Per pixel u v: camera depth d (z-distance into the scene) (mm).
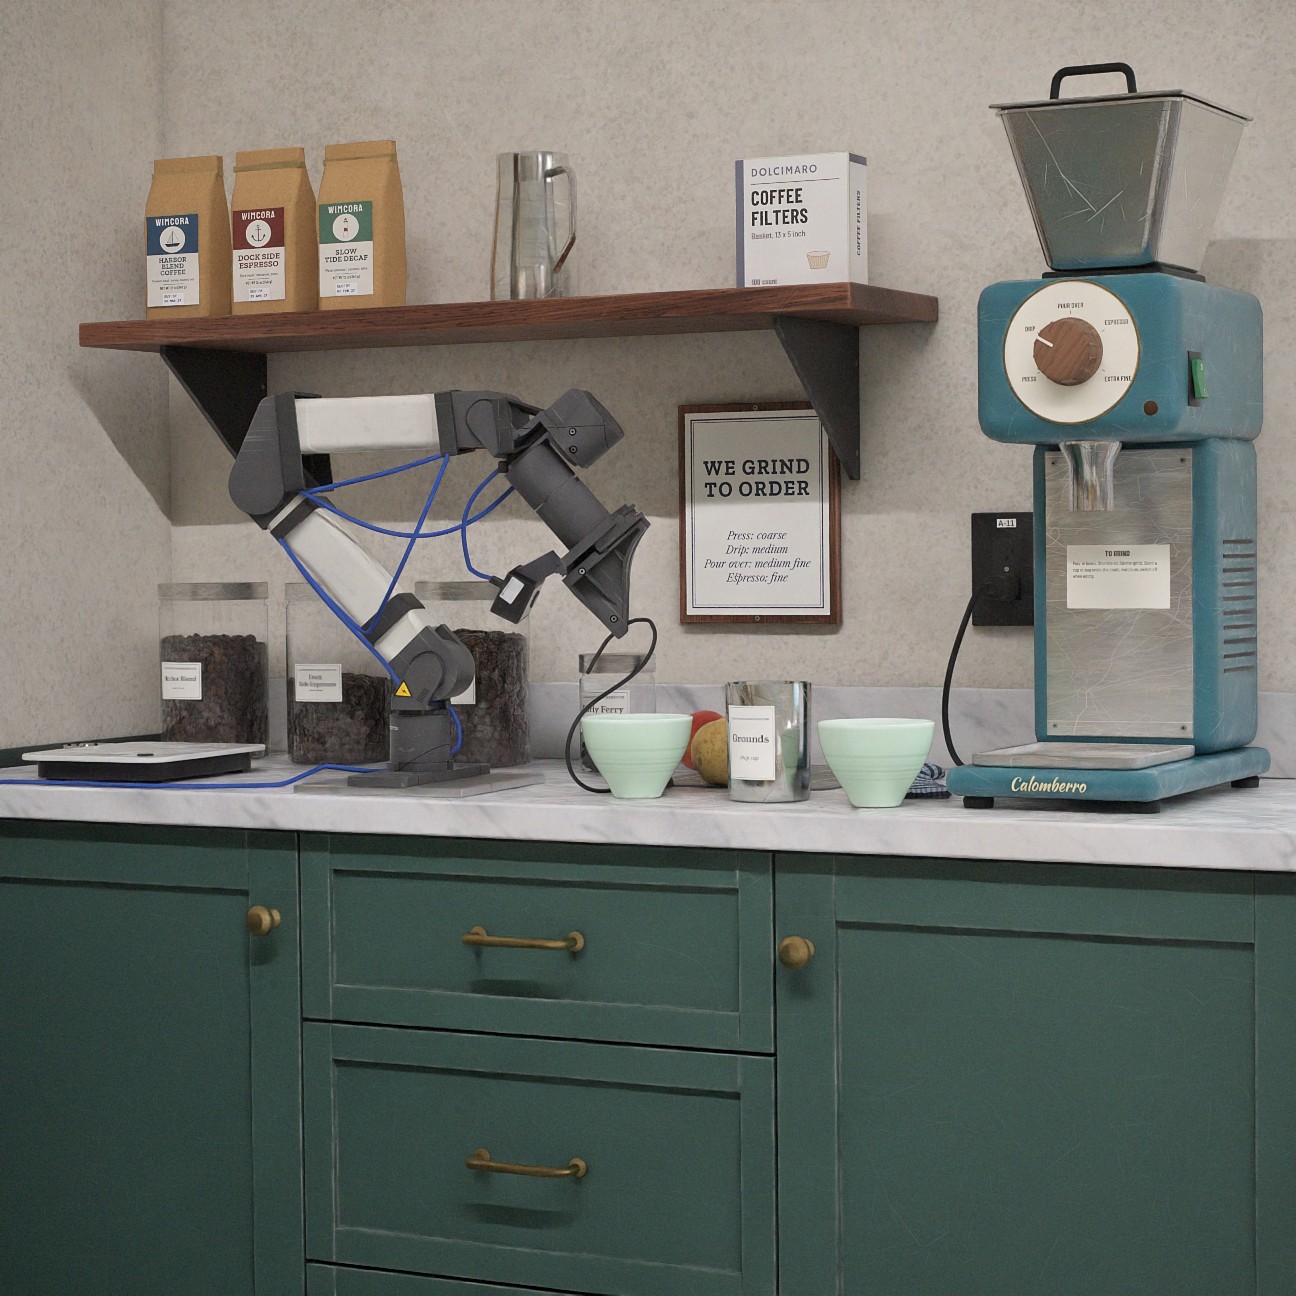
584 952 3004
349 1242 3139
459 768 3207
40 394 3652
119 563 3787
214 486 3846
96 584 3748
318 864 3139
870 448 3425
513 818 3005
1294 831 2641
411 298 3700
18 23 3611
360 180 3542
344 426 3175
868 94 3410
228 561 3841
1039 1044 2785
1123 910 2736
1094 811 2844
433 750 3168
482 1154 3054
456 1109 3080
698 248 3516
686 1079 2949
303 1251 3167
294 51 3766
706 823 2906
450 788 3075
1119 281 2863
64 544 3693
